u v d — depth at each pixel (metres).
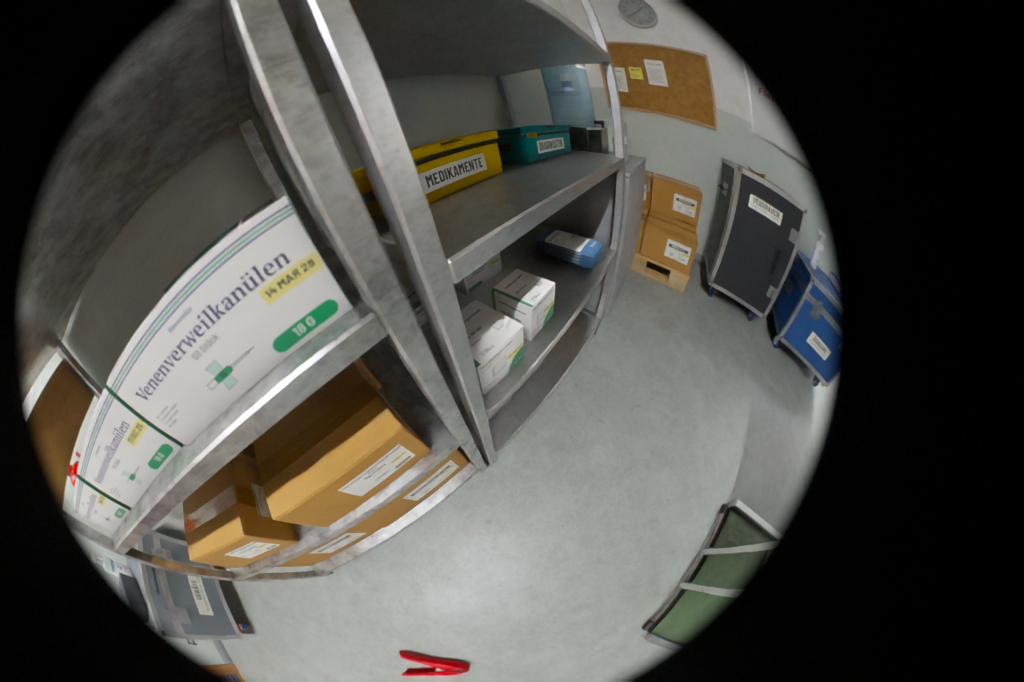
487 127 0.656
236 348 0.149
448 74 0.447
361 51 0.077
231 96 0.145
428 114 0.525
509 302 0.522
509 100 0.579
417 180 0.156
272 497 0.273
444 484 0.678
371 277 0.172
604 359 0.913
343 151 0.464
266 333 0.162
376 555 0.602
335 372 0.189
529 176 0.371
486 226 0.244
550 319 0.572
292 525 0.350
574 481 0.625
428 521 0.681
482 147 0.367
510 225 0.242
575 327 0.957
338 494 0.313
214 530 0.214
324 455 0.320
